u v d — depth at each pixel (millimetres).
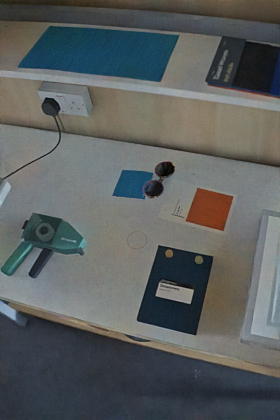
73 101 1082
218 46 746
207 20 768
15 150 1261
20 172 1209
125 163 1201
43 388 1683
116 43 788
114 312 955
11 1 878
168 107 1073
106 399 1647
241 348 890
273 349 869
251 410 1588
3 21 877
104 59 762
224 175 1154
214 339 905
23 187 1177
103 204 1126
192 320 914
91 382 1690
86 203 1131
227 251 1024
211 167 1173
